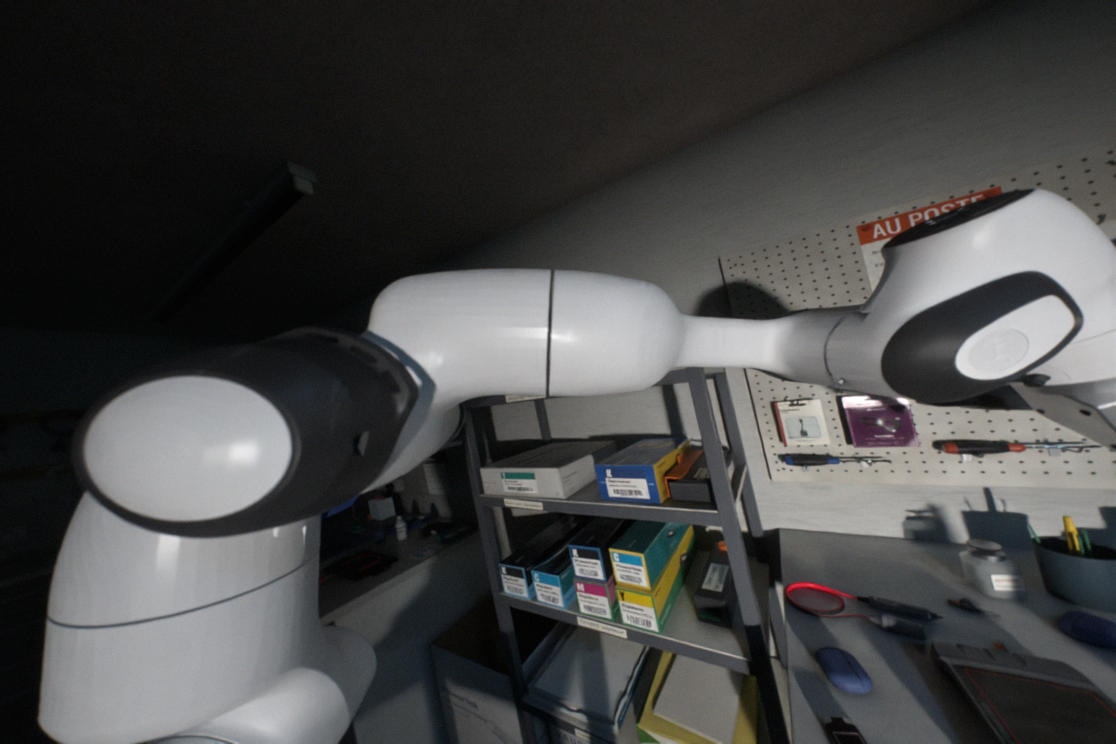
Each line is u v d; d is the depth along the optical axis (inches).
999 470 24.27
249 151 27.96
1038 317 7.44
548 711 30.22
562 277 7.35
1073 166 21.64
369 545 48.32
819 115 28.45
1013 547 24.75
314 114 25.35
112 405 4.54
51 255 39.00
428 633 40.09
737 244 32.25
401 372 6.06
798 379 12.63
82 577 6.19
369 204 36.71
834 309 11.09
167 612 6.46
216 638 6.89
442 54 22.18
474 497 32.77
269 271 49.28
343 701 10.11
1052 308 7.42
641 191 36.49
